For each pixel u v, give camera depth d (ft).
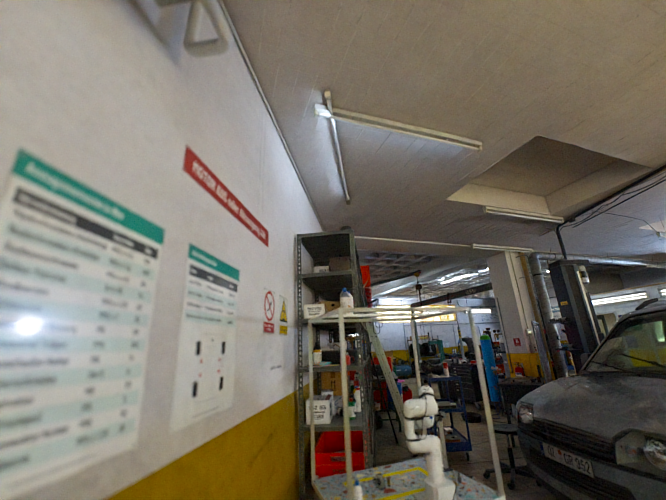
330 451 8.656
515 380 15.317
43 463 1.706
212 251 3.948
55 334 1.862
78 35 2.187
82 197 2.136
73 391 1.940
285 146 8.229
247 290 4.973
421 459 6.597
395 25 5.319
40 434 1.710
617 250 20.975
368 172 9.936
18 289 1.676
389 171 9.934
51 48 1.973
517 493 9.481
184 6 3.705
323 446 8.521
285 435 6.230
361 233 15.342
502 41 5.675
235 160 4.930
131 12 2.764
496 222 14.738
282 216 7.505
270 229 6.464
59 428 1.823
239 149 5.134
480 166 9.872
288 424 6.501
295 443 6.887
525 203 13.721
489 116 7.642
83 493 1.929
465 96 6.976
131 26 2.754
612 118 7.840
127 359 2.412
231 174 4.733
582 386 8.733
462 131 8.165
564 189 13.498
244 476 4.242
